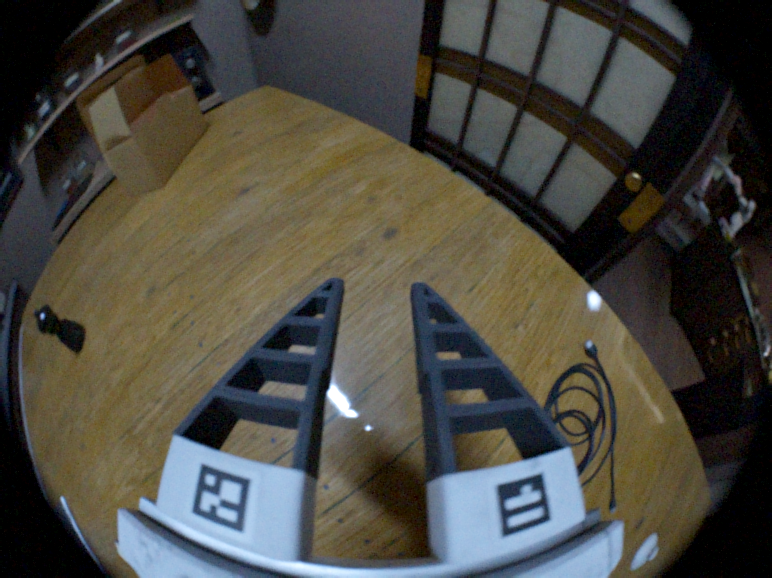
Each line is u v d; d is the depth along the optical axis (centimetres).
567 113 24.0
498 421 6.2
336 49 53.4
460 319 8.6
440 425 5.3
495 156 39.6
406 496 17.0
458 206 32.6
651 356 106.4
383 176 34.9
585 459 16.9
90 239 29.8
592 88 17.8
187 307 24.4
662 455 14.6
